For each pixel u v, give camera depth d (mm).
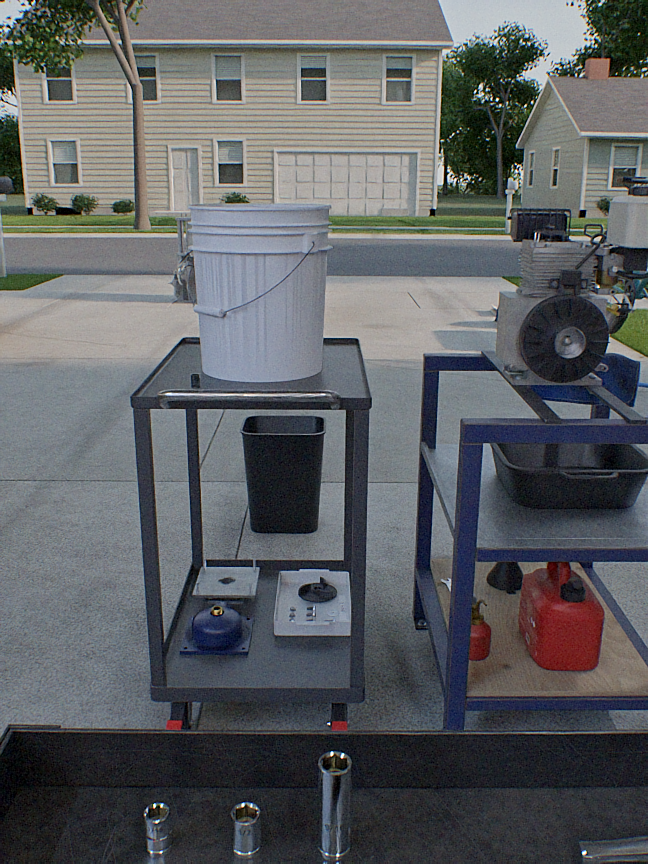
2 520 3034
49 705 1964
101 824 517
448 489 1917
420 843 504
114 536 2907
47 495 3279
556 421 1543
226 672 1851
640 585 2573
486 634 1824
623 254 1727
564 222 1822
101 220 24729
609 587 2560
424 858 493
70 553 2771
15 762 538
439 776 548
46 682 2055
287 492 2881
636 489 1784
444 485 1942
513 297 1755
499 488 1925
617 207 1689
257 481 2867
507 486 1872
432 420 2187
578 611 1763
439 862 490
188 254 8178
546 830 514
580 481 1766
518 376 1809
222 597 2110
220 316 1683
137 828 514
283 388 1677
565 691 1727
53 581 2576
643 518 1756
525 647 1891
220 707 1965
